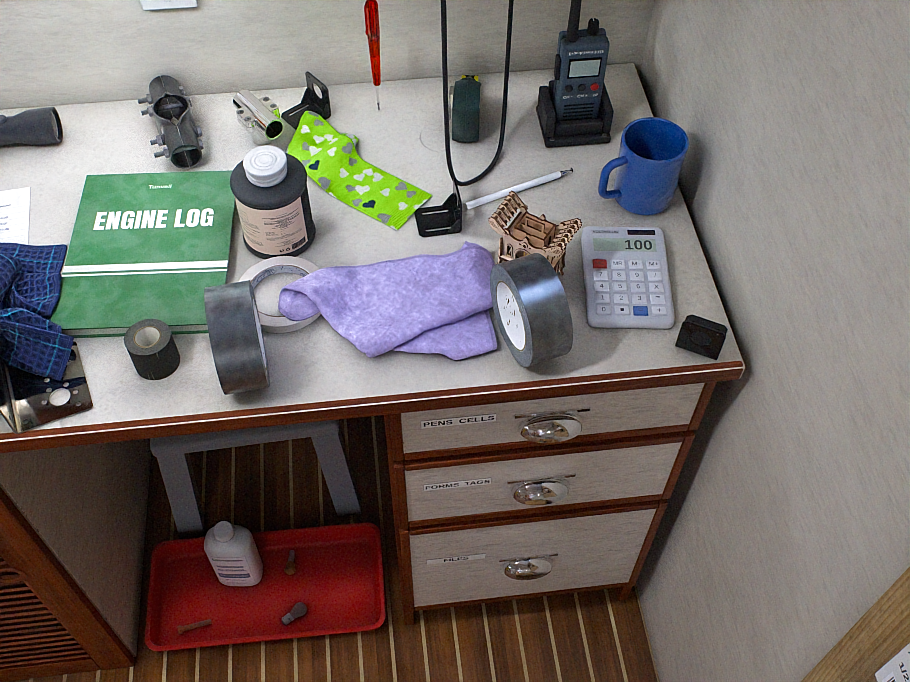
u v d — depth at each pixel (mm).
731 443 1202
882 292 811
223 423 1057
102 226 1194
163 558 1769
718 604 1309
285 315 1117
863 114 815
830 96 868
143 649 1684
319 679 1655
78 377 1079
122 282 1141
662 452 1280
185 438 1590
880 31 777
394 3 1294
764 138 1018
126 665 1655
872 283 826
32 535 1256
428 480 1264
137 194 1227
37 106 1357
